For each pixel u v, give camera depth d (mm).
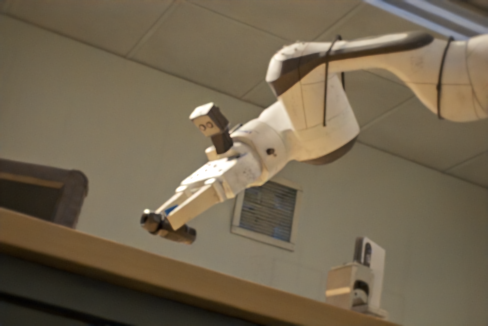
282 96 1516
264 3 4117
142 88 4749
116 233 4488
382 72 4490
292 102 1507
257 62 4586
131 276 1097
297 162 5010
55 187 1699
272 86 1520
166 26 4415
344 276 1324
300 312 1175
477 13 3894
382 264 1458
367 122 4975
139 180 4609
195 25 4368
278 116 1583
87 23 4501
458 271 5255
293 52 1501
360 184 5139
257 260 4759
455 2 3860
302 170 5010
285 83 1496
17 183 1696
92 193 4492
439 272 5200
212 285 1135
